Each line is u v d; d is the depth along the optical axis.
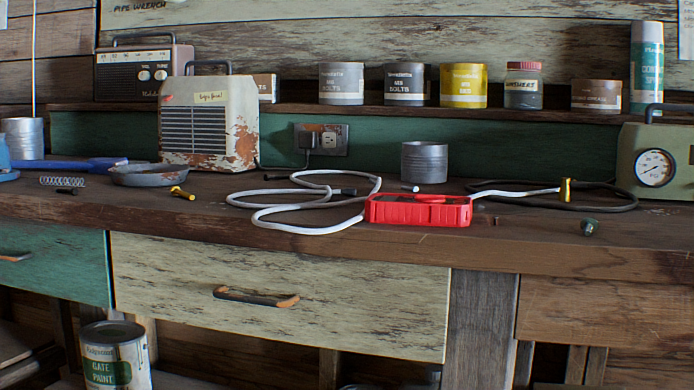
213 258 0.952
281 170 1.362
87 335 1.531
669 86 1.227
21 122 1.417
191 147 1.322
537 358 1.517
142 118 1.531
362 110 1.327
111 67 1.568
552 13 1.290
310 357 1.729
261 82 1.433
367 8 1.425
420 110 1.286
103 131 1.579
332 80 1.352
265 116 1.417
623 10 1.237
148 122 1.526
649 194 1.019
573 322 0.794
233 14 1.540
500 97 1.462
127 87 1.559
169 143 1.339
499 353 0.829
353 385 1.442
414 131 1.309
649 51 1.165
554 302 0.799
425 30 1.389
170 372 1.911
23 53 1.799
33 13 1.626
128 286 1.019
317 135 1.366
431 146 1.193
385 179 1.255
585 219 0.796
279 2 1.495
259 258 0.925
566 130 1.204
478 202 1.017
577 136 1.199
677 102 1.323
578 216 0.905
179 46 1.512
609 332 0.779
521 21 1.315
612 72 1.265
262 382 1.798
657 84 1.174
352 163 1.364
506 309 0.818
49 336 1.873
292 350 1.745
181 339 1.873
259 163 1.439
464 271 0.830
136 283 1.012
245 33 1.536
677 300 0.743
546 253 0.757
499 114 1.233
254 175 1.294
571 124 1.199
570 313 0.794
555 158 1.220
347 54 1.457
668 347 0.753
